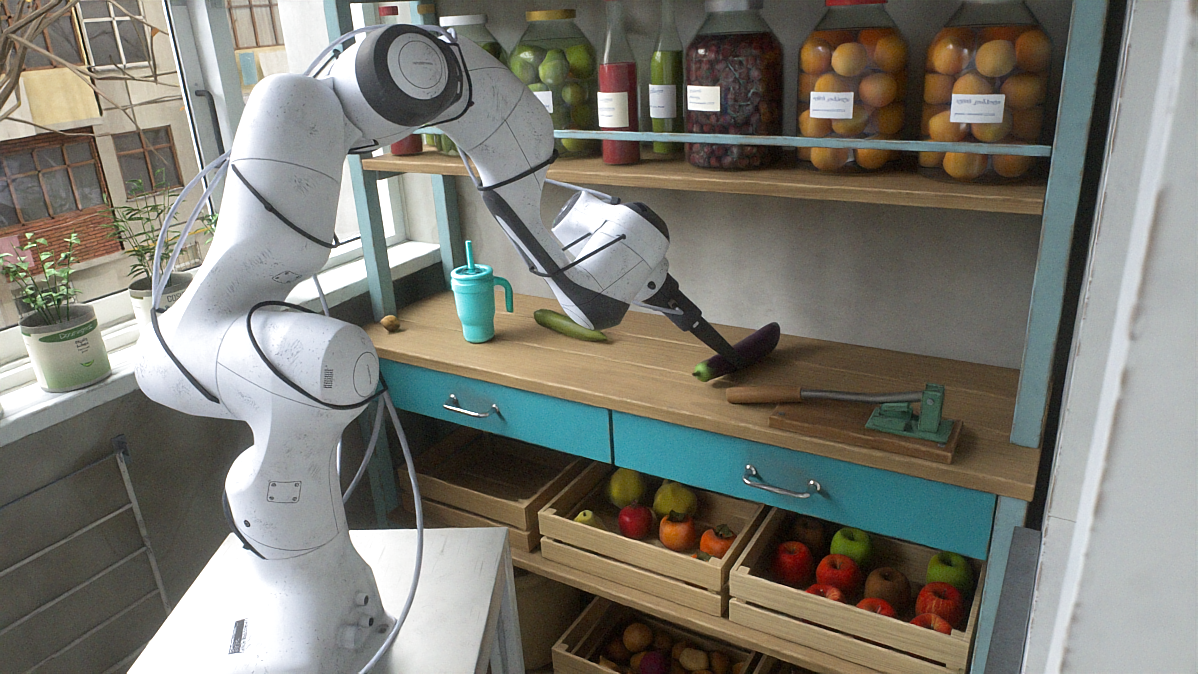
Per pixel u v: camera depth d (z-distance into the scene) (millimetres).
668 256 1553
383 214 1863
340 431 804
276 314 781
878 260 1349
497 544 1065
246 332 760
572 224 1142
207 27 1410
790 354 1392
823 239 1385
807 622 1313
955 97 1016
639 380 1331
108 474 1355
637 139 1214
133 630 1432
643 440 1293
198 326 772
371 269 1610
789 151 1343
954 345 1332
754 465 1200
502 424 1446
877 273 1357
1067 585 273
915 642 1191
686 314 1220
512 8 1541
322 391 736
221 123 1480
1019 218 1216
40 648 1295
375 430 840
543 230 1029
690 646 1780
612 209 1110
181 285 1313
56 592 1306
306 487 814
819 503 1165
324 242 807
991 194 996
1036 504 1351
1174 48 196
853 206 1339
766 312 1488
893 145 1030
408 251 1805
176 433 1453
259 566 835
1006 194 992
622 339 1497
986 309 1286
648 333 1517
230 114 1466
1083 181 1155
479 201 1747
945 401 1202
